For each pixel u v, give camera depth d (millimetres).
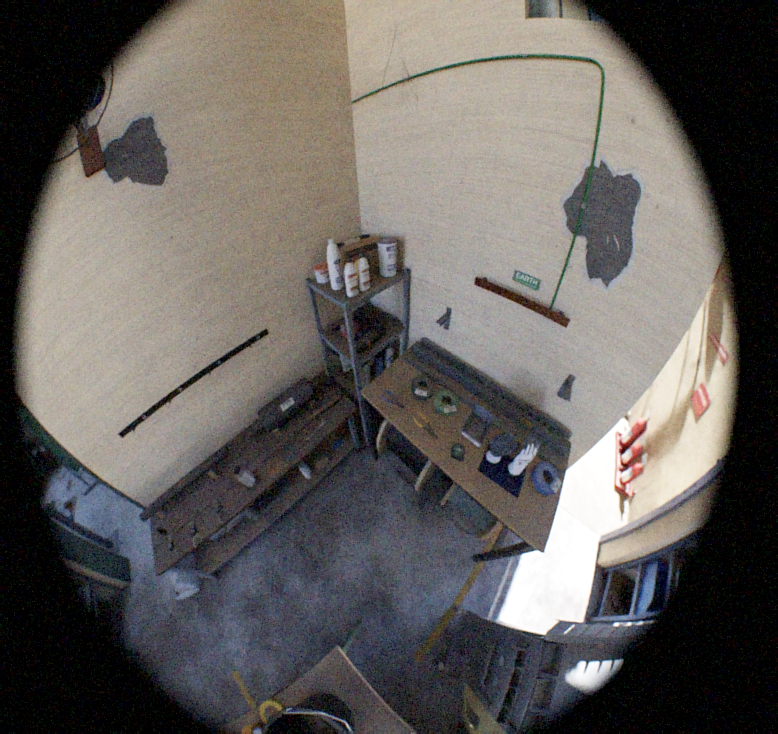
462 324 1214
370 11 547
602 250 503
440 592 1073
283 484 1528
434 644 830
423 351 1482
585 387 741
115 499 1265
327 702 300
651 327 423
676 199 206
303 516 1516
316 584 1151
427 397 1172
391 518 1493
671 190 210
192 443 1108
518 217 715
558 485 698
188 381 979
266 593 1066
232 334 1115
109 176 355
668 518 426
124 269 554
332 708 277
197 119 530
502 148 620
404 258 1335
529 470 820
